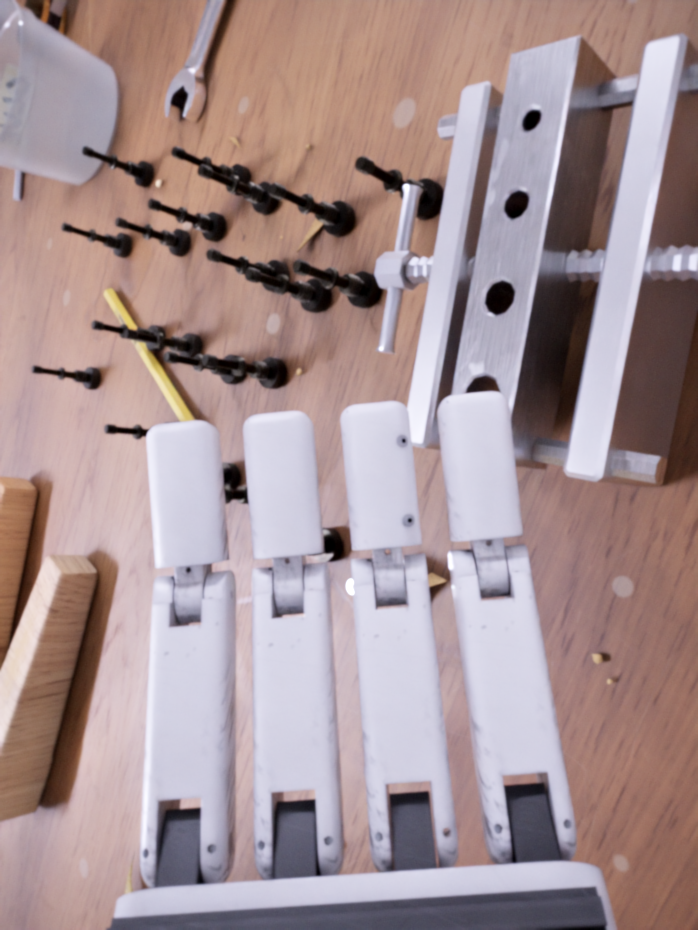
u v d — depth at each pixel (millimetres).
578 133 197
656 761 221
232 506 380
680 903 214
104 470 482
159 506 137
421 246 299
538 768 118
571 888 100
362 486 135
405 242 251
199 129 423
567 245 203
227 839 121
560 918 97
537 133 195
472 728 125
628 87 195
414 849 115
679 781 216
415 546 292
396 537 134
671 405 217
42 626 462
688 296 211
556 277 202
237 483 375
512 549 136
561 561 247
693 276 183
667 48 182
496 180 204
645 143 184
